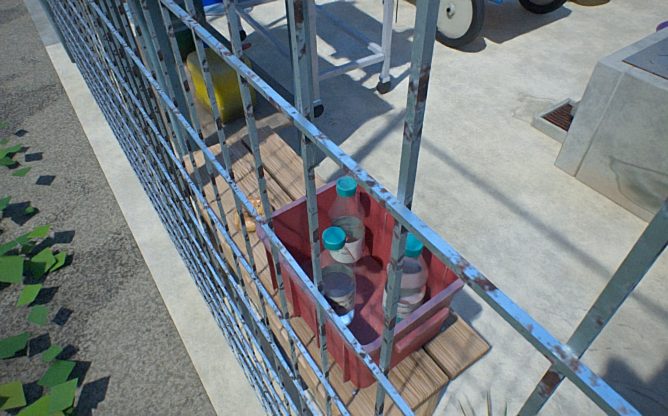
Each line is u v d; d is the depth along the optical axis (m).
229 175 0.329
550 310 1.273
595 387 0.097
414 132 0.120
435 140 1.850
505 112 1.982
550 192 1.614
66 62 2.426
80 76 2.311
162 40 1.138
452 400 1.102
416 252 0.637
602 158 1.537
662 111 1.317
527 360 1.170
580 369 0.100
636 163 1.446
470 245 1.449
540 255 1.413
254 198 0.990
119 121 1.193
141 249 1.470
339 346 0.673
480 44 2.455
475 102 2.045
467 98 2.071
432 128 1.910
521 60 2.316
